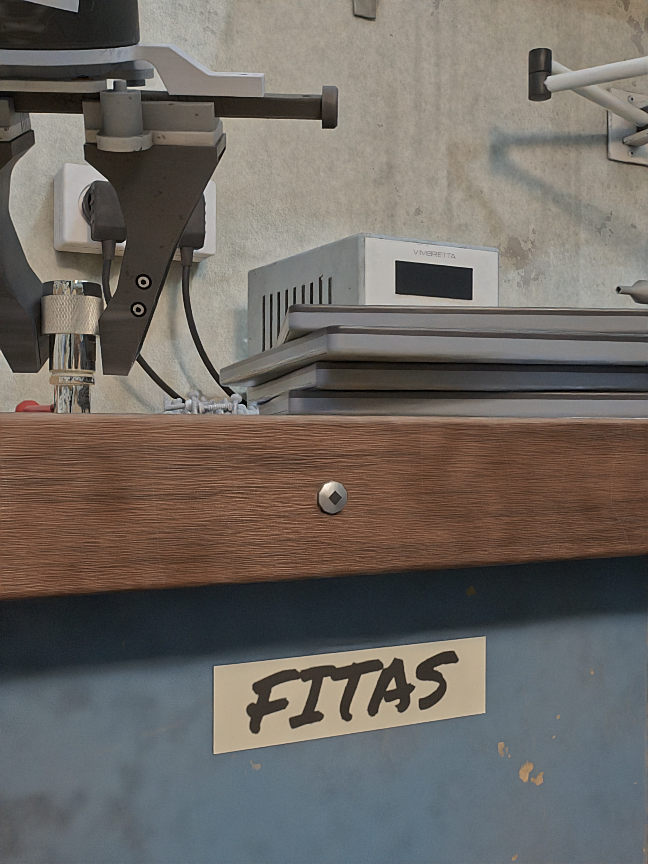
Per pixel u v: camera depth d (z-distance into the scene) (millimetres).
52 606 206
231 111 304
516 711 259
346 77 942
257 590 226
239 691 224
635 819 277
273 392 371
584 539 231
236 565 192
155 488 185
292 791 230
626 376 291
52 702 206
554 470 227
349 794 237
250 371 365
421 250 697
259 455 194
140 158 302
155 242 314
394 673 242
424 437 211
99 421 180
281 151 911
